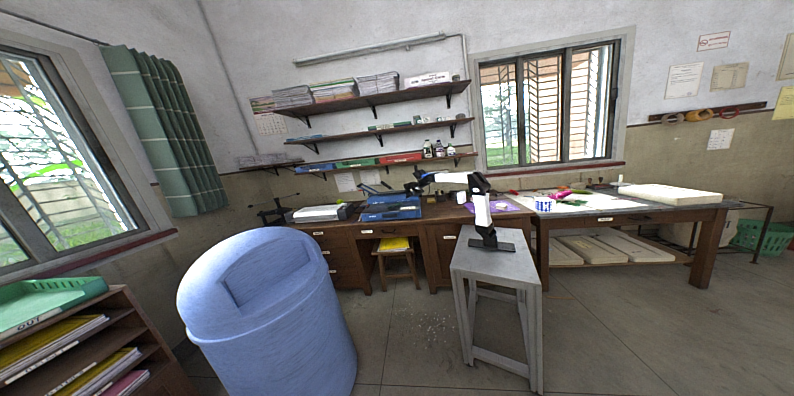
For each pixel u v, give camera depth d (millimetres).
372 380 867
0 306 610
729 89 1306
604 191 1355
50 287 660
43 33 807
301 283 667
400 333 1073
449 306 1212
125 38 1048
